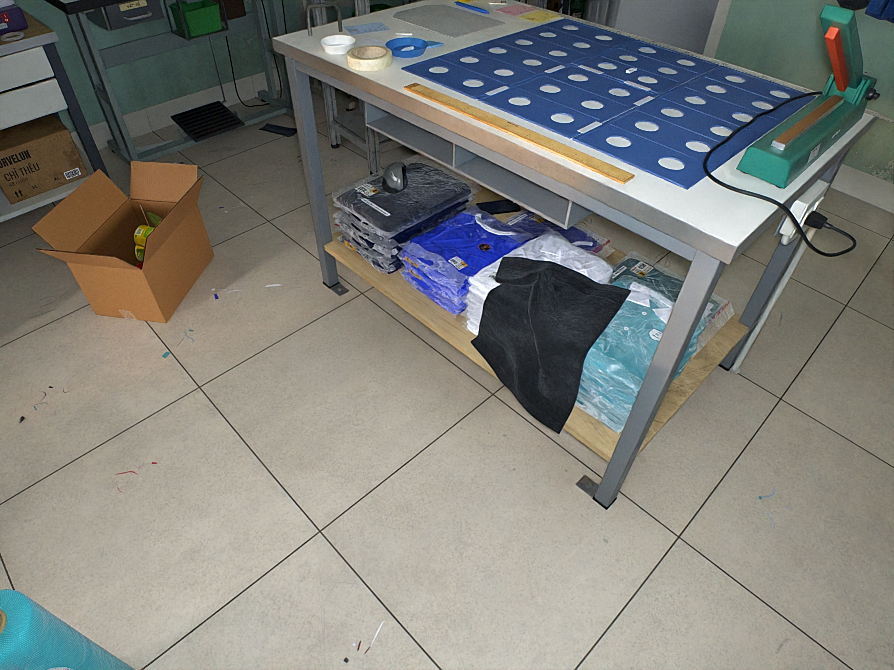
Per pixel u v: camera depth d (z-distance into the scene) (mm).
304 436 1480
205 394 1573
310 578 1215
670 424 1523
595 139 969
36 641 689
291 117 2862
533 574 1229
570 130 993
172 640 1114
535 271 1336
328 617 1157
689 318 893
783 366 1680
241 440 1467
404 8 1543
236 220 2189
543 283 1343
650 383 1028
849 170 2374
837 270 2028
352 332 1757
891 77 2093
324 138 2694
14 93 1762
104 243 1793
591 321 1285
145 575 1207
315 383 1609
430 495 1364
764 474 1412
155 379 1608
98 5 1850
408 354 1694
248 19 2621
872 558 1249
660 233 860
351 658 1102
